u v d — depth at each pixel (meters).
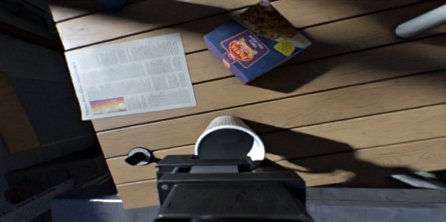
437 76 0.174
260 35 0.151
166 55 0.197
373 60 0.178
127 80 0.204
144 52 0.199
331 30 0.179
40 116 0.621
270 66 0.152
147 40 0.198
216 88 0.195
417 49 0.173
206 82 0.209
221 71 0.193
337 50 0.180
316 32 0.181
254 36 0.151
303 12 0.181
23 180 0.458
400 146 0.182
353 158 0.187
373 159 0.186
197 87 0.197
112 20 0.200
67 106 0.741
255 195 0.055
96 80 0.207
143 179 0.212
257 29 0.151
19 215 0.330
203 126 0.200
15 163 0.511
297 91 0.187
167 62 0.198
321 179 0.192
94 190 0.289
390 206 0.221
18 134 0.312
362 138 0.185
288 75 0.187
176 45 0.195
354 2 0.175
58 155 0.639
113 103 0.208
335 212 0.225
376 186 0.895
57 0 0.205
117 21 0.200
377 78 0.179
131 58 0.201
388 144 0.188
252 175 0.066
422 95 0.176
